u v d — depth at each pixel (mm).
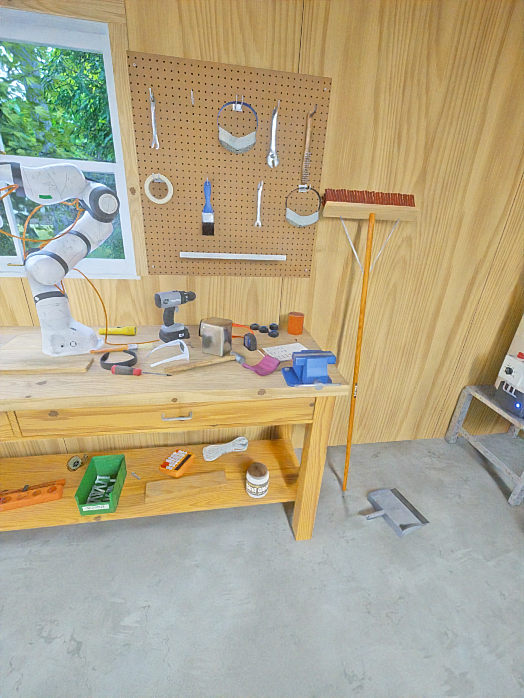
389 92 1349
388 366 1954
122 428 1103
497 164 1549
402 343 1900
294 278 1622
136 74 1173
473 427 2312
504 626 1244
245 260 1520
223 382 1112
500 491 1868
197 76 1204
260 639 1166
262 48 1219
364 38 1258
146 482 1548
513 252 1766
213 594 1293
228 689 1041
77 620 1189
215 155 1320
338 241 1580
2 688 1015
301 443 2102
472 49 1333
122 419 1088
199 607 1248
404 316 1824
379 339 1861
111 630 1167
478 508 1749
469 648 1174
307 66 1265
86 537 1482
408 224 1602
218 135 1293
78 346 1262
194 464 1672
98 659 1091
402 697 1045
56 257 1100
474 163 1530
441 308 1842
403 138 1432
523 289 1880
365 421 2114
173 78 1195
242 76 1226
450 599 1323
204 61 1189
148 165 1297
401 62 1311
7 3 1050
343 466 1985
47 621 1181
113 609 1227
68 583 1301
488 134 1485
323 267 1623
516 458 2138
